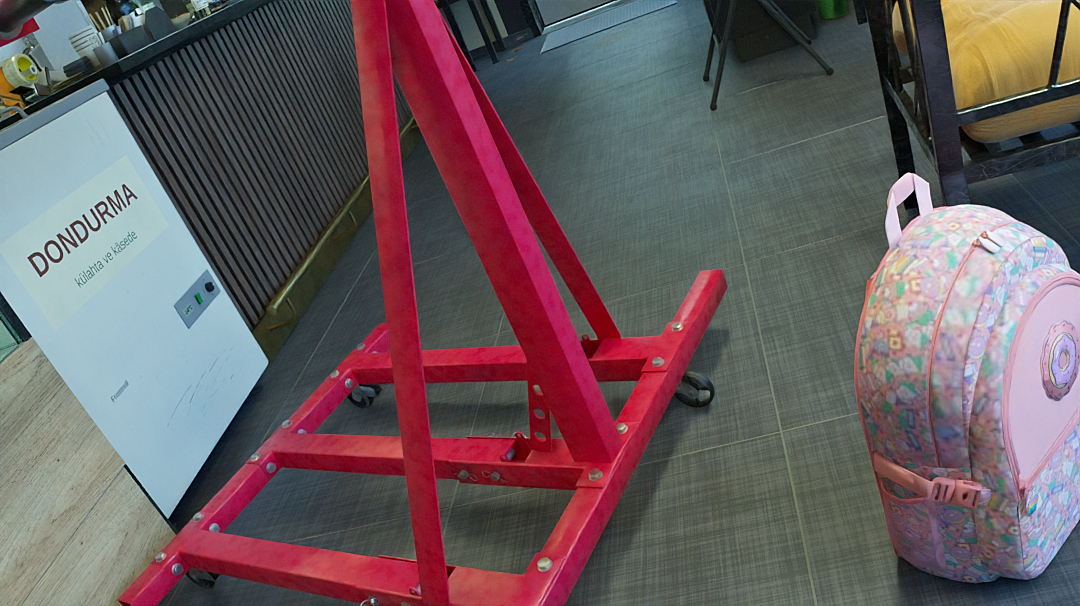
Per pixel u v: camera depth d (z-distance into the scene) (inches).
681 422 59.65
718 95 117.18
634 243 87.20
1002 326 33.81
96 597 59.80
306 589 53.61
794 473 51.16
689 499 52.84
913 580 41.47
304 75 123.74
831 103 99.02
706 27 152.77
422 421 42.90
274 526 68.26
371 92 39.60
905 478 37.41
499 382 74.02
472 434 68.68
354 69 141.54
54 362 64.61
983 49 46.08
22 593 54.12
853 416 53.29
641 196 96.99
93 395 67.53
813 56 106.52
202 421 79.34
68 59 93.37
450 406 73.76
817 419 54.40
